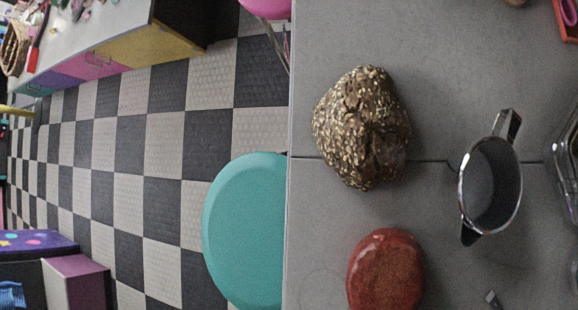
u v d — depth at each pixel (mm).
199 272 1496
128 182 1722
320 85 378
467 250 299
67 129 2064
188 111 1576
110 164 1800
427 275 316
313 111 359
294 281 374
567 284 224
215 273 715
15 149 2673
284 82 1390
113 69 1655
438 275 311
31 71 1501
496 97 295
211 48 1549
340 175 342
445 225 313
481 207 296
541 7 263
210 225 723
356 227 352
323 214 367
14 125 2743
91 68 1603
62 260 1647
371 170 322
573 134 190
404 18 343
